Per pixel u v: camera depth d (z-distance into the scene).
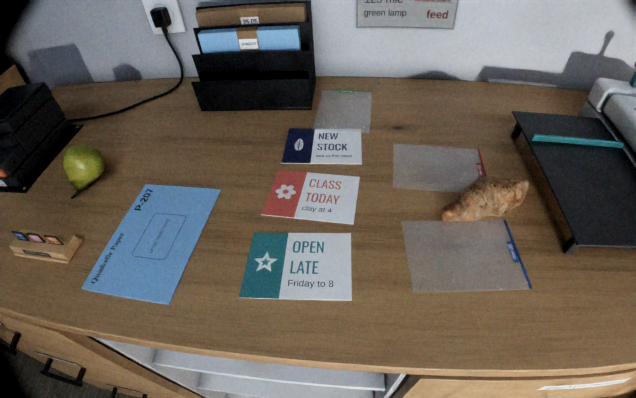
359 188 0.507
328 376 0.577
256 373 0.583
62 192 0.524
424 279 0.399
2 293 0.390
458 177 0.517
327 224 0.461
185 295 0.393
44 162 0.578
